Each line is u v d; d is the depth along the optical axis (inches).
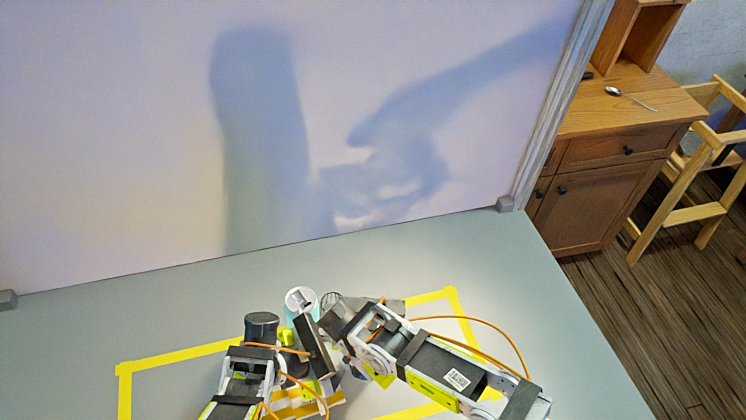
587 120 66.29
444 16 38.04
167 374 43.57
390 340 29.79
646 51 73.66
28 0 29.27
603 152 71.15
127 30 32.18
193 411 41.68
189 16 32.64
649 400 78.60
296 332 38.14
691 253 98.53
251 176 44.68
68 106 34.88
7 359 43.57
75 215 42.30
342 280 50.89
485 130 48.87
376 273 51.69
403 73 40.96
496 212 58.15
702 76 92.70
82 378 42.90
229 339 46.02
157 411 41.50
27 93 33.37
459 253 53.98
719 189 110.94
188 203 44.96
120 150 38.78
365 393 43.52
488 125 48.45
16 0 29.09
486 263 53.33
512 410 24.99
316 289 50.03
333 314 32.71
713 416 77.50
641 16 73.54
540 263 53.74
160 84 35.62
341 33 36.67
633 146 71.86
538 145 50.72
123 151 38.92
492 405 43.48
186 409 41.75
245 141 41.58
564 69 44.91
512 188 57.28
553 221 81.81
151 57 33.96
